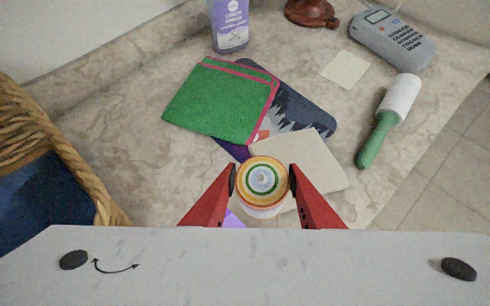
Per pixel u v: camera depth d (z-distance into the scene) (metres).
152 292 0.059
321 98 0.584
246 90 0.576
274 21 0.705
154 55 0.629
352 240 0.076
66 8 0.462
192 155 0.511
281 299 0.057
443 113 0.571
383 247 0.073
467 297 0.058
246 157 0.507
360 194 0.480
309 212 0.124
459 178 1.501
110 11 0.511
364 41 0.656
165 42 0.628
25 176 0.470
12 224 0.430
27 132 0.473
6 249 0.414
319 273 0.064
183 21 0.627
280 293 0.058
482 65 0.640
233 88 0.578
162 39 0.617
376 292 0.058
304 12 0.695
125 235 0.079
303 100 0.576
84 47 0.519
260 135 0.531
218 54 0.642
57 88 0.513
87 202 0.448
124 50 0.565
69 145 0.328
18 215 0.437
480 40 0.668
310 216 0.122
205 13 0.659
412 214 1.397
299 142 0.505
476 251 0.072
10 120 0.450
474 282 0.062
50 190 0.457
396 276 0.063
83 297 0.057
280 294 0.058
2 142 0.460
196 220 0.114
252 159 0.191
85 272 0.064
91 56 0.521
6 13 0.429
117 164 0.499
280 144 0.502
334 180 0.469
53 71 0.498
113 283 0.061
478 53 0.659
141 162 0.501
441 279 0.062
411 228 1.362
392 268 0.065
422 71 0.630
